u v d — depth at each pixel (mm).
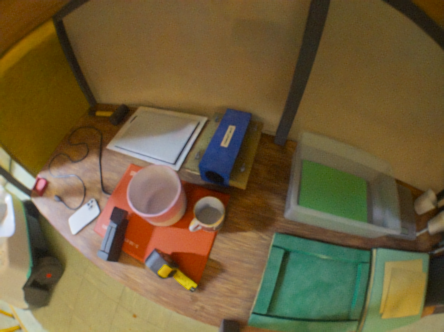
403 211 440
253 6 324
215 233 461
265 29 374
